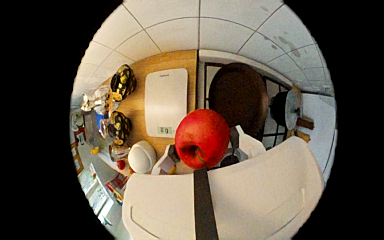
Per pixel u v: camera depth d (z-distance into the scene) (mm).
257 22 76
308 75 103
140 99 268
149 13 51
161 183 54
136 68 239
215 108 286
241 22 97
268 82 318
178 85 253
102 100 138
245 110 292
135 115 278
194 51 248
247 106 290
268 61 221
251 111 294
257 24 82
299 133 261
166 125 276
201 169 56
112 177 866
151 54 225
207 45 221
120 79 154
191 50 246
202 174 52
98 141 286
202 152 79
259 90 271
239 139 80
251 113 296
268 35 98
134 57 196
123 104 263
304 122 249
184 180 53
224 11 77
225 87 274
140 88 260
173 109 267
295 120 216
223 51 249
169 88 253
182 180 53
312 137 188
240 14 73
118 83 154
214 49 242
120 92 170
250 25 96
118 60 151
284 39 71
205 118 74
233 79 270
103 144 295
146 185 54
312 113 191
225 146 77
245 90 278
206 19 108
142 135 296
